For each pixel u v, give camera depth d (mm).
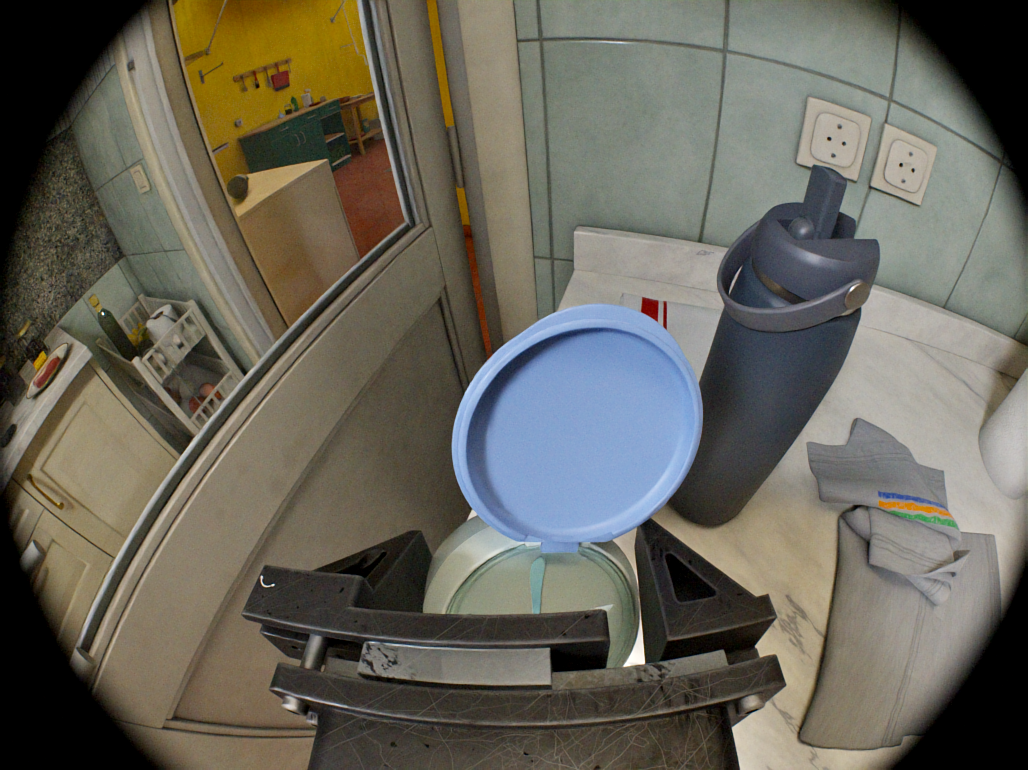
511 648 71
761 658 57
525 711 57
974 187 241
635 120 391
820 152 322
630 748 51
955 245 306
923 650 167
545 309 644
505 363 93
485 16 338
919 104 224
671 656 93
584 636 69
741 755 169
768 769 155
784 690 194
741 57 295
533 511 113
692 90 343
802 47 256
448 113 1939
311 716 64
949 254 318
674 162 412
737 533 285
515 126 437
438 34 1593
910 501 227
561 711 56
